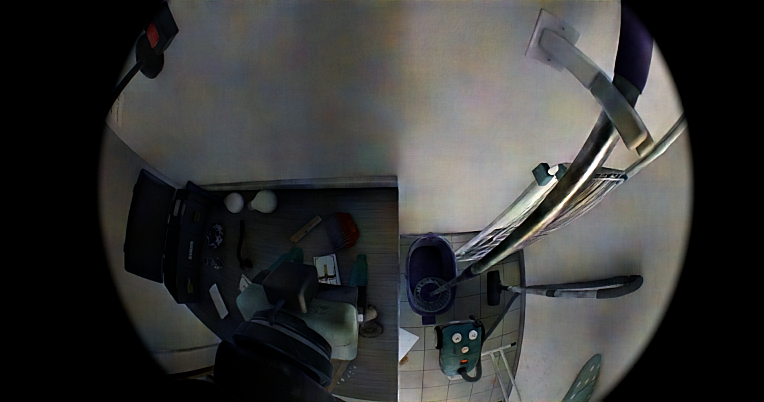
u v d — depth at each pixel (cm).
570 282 49.6
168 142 14.7
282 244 32.1
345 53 12.2
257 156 26.5
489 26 8.8
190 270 22.7
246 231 33.3
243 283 26.9
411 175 35.0
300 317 7.9
